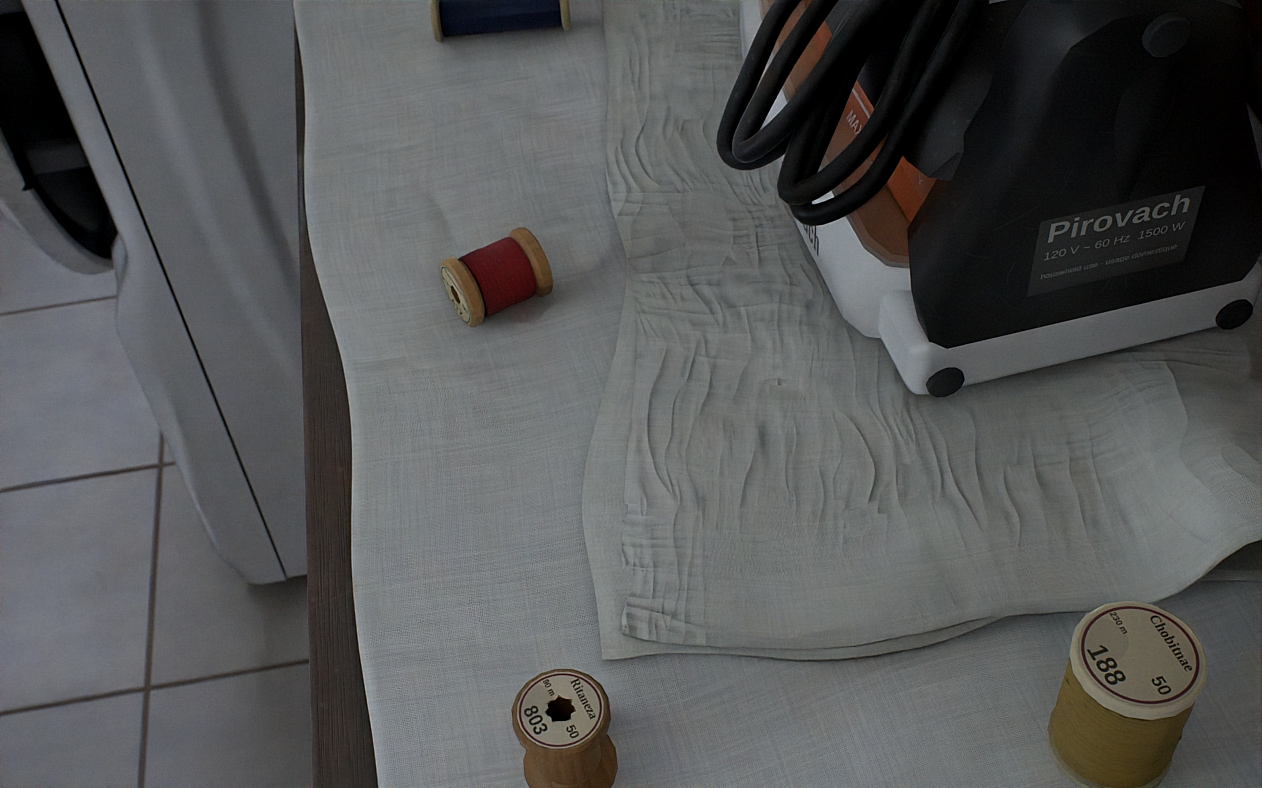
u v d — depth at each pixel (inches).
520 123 23.45
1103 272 17.74
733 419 18.97
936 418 18.80
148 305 42.89
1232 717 15.96
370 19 25.60
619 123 23.08
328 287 21.22
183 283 42.53
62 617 53.71
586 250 21.45
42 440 59.43
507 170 22.72
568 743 14.83
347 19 25.65
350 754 16.41
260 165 39.99
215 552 55.22
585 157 22.83
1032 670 16.46
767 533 17.75
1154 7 15.23
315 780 16.24
